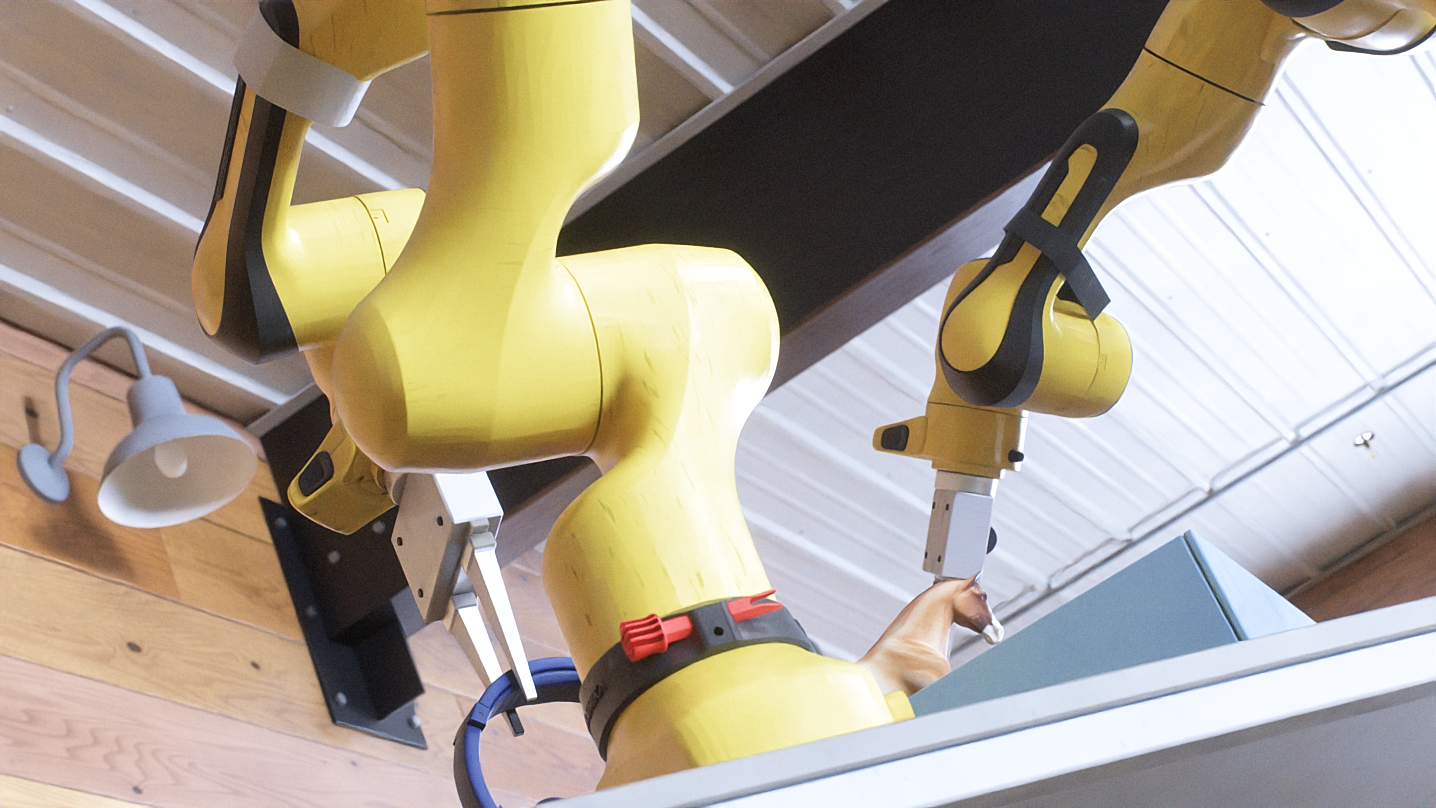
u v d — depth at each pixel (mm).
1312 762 1337
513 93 1327
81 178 4174
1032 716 1124
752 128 4655
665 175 4720
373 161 4459
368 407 1334
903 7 4571
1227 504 7203
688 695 1197
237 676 4441
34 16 3851
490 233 1334
